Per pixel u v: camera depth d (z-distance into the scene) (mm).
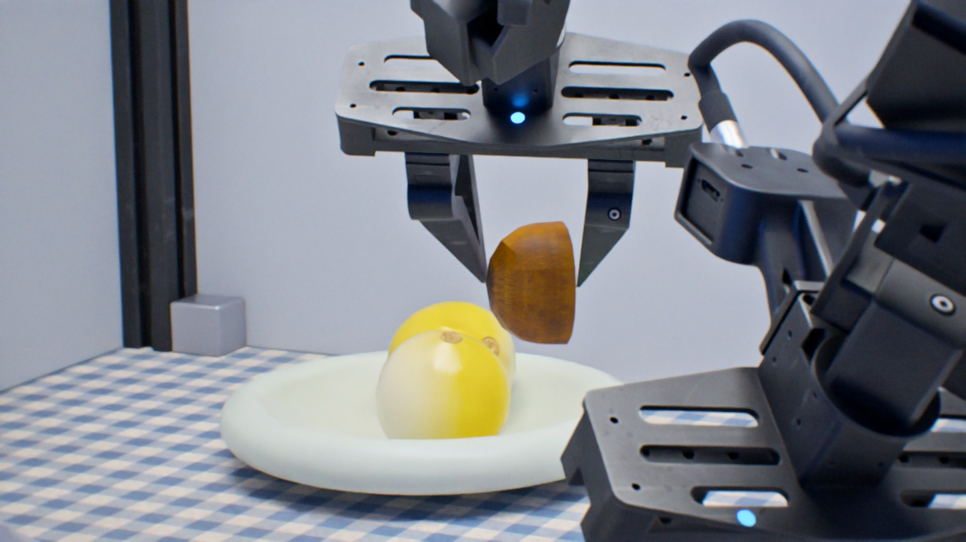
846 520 658
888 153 548
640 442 654
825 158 582
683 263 1438
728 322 1432
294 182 1552
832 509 659
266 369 1525
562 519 1189
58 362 1525
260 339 1587
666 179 1433
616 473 643
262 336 1586
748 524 644
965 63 520
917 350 624
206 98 1571
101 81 1545
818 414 653
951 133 535
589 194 937
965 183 559
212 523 1187
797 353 667
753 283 1420
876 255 650
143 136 1562
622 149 919
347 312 1552
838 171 610
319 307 1562
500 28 860
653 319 1454
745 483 656
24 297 1485
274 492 1242
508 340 1318
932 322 624
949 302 631
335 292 1554
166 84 1546
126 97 1552
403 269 1527
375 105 923
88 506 1219
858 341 631
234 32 1552
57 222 1512
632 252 1452
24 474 1281
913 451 688
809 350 666
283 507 1214
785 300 675
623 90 922
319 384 1347
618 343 1468
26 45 1467
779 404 675
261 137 1557
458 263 1508
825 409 650
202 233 1593
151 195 1557
